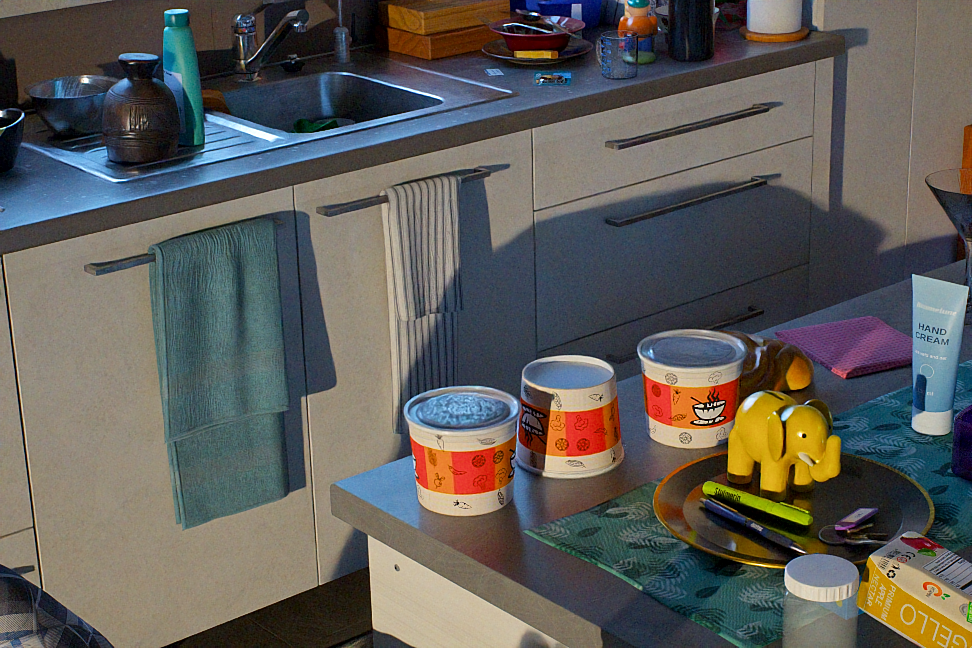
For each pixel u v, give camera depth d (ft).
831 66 12.591
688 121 11.841
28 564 9.586
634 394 7.081
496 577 5.806
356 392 10.676
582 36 12.671
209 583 10.352
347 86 11.821
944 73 13.595
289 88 11.687
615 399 6.453
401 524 6.150
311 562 10.781
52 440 9.492
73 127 10.499
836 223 13.241
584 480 6.392
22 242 9.017
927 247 13.992
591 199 11.472
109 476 9.763
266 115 11.617
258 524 10.466
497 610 5.992
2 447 9.321
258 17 11.959
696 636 5.403
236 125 10.667
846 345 7.456
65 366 9.433
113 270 9.336
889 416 6.822
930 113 13.608
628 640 5.392
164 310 9.530
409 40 12.213
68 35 11.154
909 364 7.289
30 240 9.041
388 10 12.356
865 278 13.610
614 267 11.748
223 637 11.471
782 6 12.316
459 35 12.207
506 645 6.000
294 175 9.926
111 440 9.715
